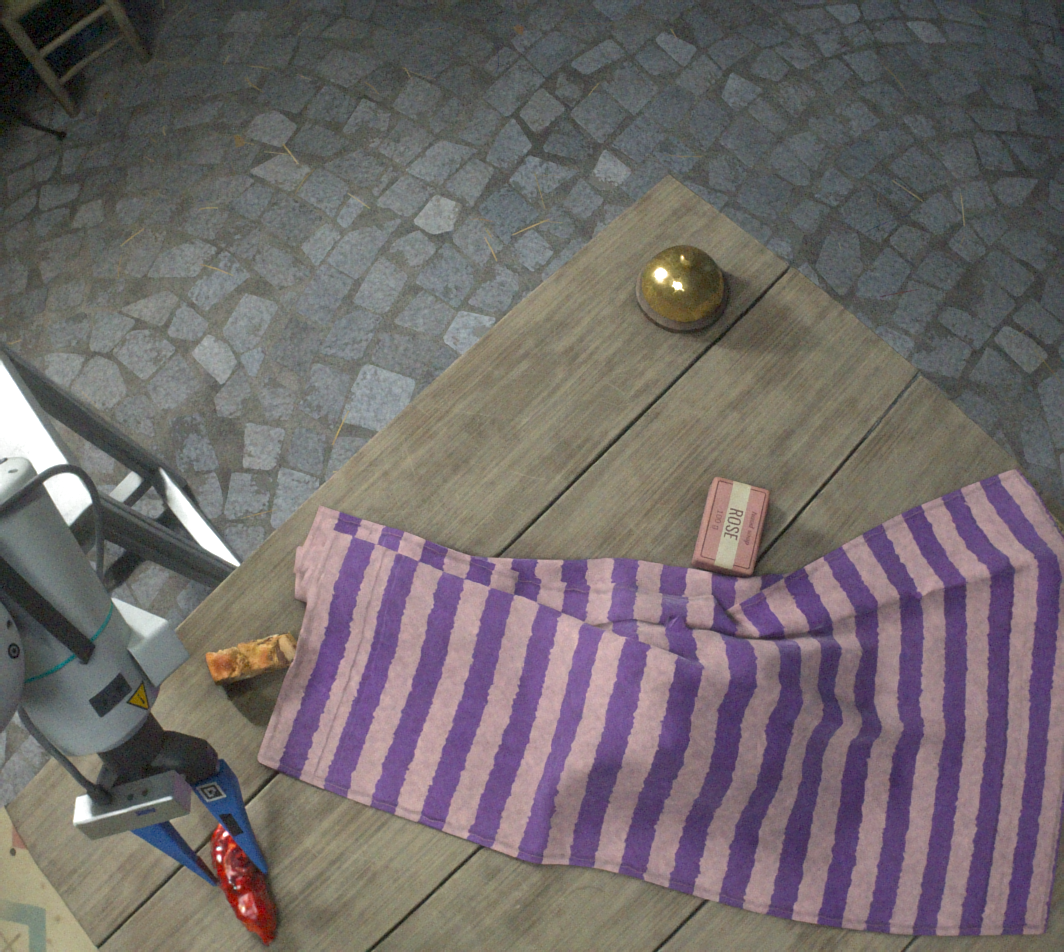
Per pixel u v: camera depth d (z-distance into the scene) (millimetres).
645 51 1879
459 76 1880
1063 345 1601
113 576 1550
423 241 1737
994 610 677
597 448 752
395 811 663
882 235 1696
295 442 1612
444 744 678
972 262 1670
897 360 765
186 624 721
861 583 694
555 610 688
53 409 1140
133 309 1732
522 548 728
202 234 1781
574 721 650
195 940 634
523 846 648
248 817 667
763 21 1905
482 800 663
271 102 1892
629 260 809
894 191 1730
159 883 651
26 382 1066
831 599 690
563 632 673
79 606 477
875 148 1770
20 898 644
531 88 1857
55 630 455
